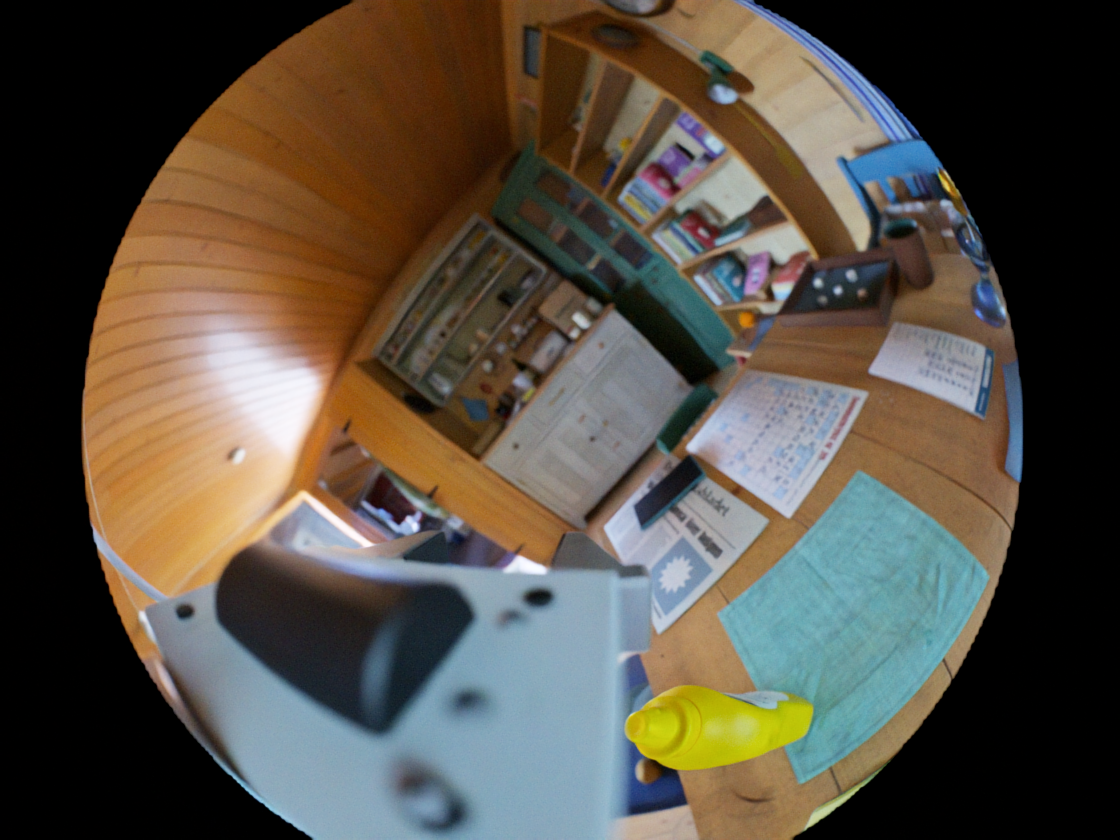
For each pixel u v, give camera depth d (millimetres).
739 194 920
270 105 224
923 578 102
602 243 1601
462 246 1739
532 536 2103
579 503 2009
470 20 385
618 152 1188
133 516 359
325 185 750
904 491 163
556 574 66
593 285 1848
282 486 2101
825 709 110
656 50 411
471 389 2223
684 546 394
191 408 713
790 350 432
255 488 1622
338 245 1117
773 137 514
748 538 313
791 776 78
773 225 709
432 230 1823
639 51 418
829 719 99
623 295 1801
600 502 2153
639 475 1964
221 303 645
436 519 5102
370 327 2012
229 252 541
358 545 2502
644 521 493
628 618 71
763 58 239
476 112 1055
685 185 911
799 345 416
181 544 805
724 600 289
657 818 379
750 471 376
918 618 85
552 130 1087
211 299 580
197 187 217
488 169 1711
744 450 409
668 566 394
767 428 391
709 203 1115
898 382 212
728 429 468
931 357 164
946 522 101
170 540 689
